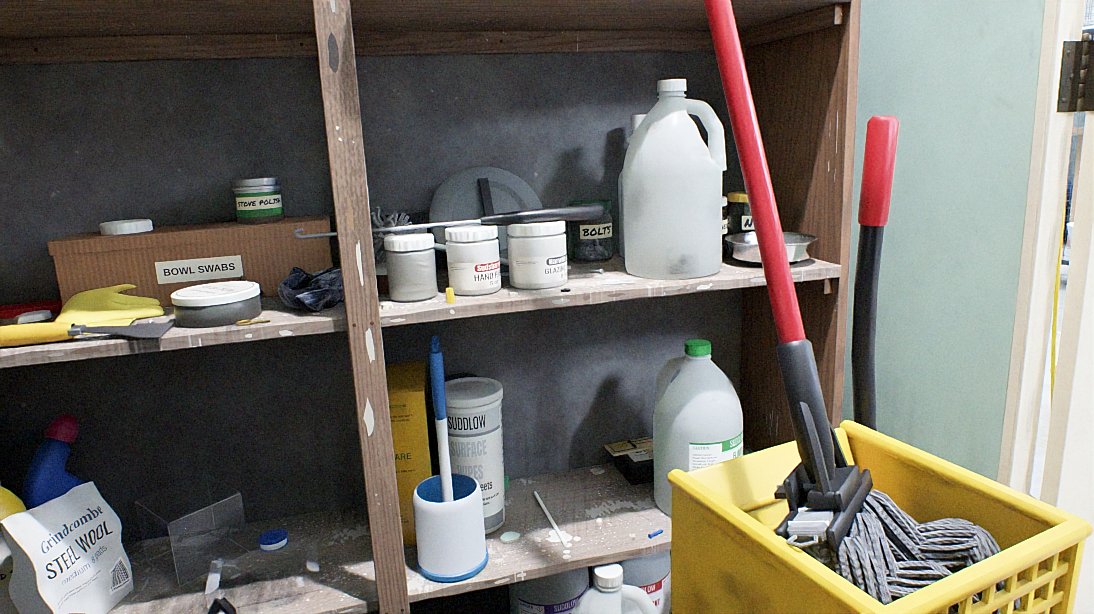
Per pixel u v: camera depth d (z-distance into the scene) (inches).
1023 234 38.30
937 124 43.07
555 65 49.95
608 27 48.44
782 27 47.69
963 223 41.99
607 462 57.52
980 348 41.71
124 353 35.05
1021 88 37.40
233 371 48.26
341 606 40.95
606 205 49.29
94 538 40.78
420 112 48.14
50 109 42.29
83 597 39.43
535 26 46.61
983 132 39.98
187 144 44.70
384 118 47.60
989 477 41.95
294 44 44.46
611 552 45.14
